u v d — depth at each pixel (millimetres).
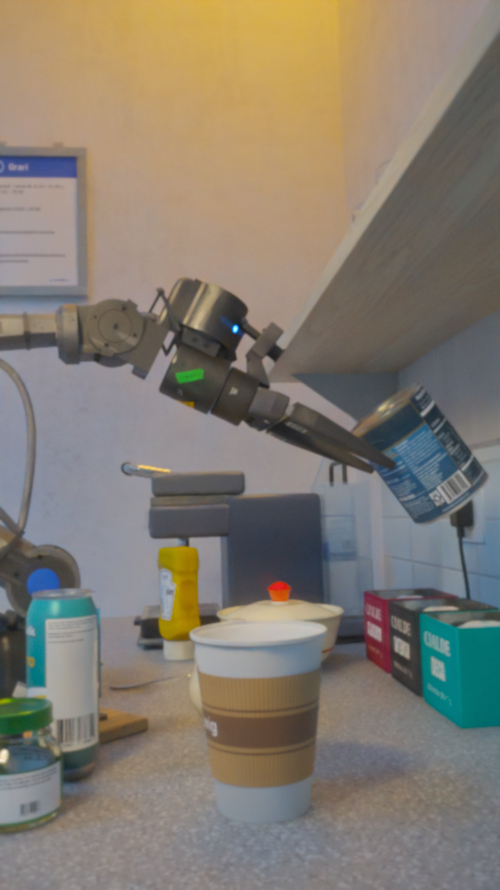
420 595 1002
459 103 478
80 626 572
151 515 1105
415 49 1289
